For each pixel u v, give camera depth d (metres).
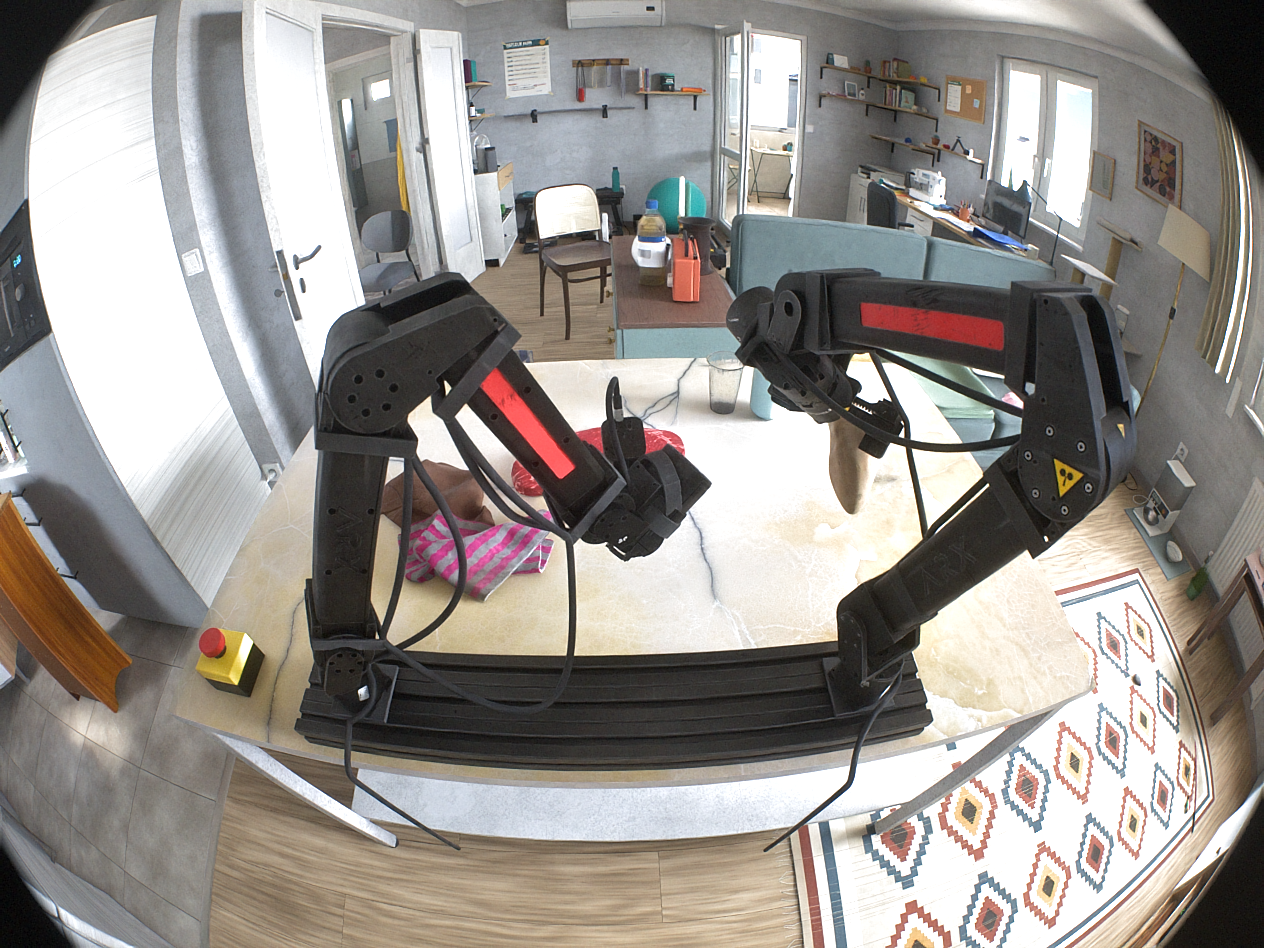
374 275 2.771
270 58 0.918
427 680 0.524
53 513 1.016
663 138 4.327
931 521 0.728
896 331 0.314
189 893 0.764
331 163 1.662
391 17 1.974
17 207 0.361
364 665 0.443
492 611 0.642
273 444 1.635
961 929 0.752
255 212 1.365
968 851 0.924
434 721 0.488
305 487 0.829
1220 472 1.240
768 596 0.647
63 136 0.409
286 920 0.814
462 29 3.325
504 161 4.420
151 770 1.045
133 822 0.869
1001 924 0.715
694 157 4.457
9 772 0.620
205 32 0.723
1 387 0.663
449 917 0.916
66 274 0.650
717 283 1.620
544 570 0.691
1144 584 1.451
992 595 0.614
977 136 2.859
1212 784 0.593
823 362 0.445
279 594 0.654
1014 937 0.661
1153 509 1.672
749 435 0.896
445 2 2.765
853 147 4.280
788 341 0.416
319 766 1.193
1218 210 0.771
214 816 0.997
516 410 0.379
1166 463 1.702
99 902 0.405
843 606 0.449
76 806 0.782
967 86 2.693
